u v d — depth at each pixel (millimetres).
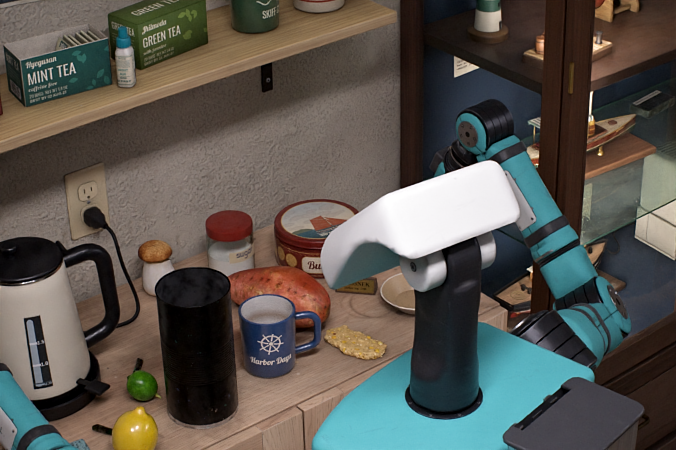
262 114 2372
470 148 2042
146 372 2018
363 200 2603
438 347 1429
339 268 1396
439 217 1355
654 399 2719
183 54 2065
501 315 2213
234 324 2195
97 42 1938
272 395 2036
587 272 1982
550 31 2181
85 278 2266
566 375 1510
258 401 2024
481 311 2213
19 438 1702
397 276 2263
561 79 2200
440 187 1364
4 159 2084
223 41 2104
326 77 2431
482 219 1374
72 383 1997
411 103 2519
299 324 2144
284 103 2393
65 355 1976
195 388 1936
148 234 2314
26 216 2148
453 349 1414
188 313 1876
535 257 2018
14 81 1933
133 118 2207
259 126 2378
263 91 2349
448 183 1369
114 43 2039
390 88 2538
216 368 1931
